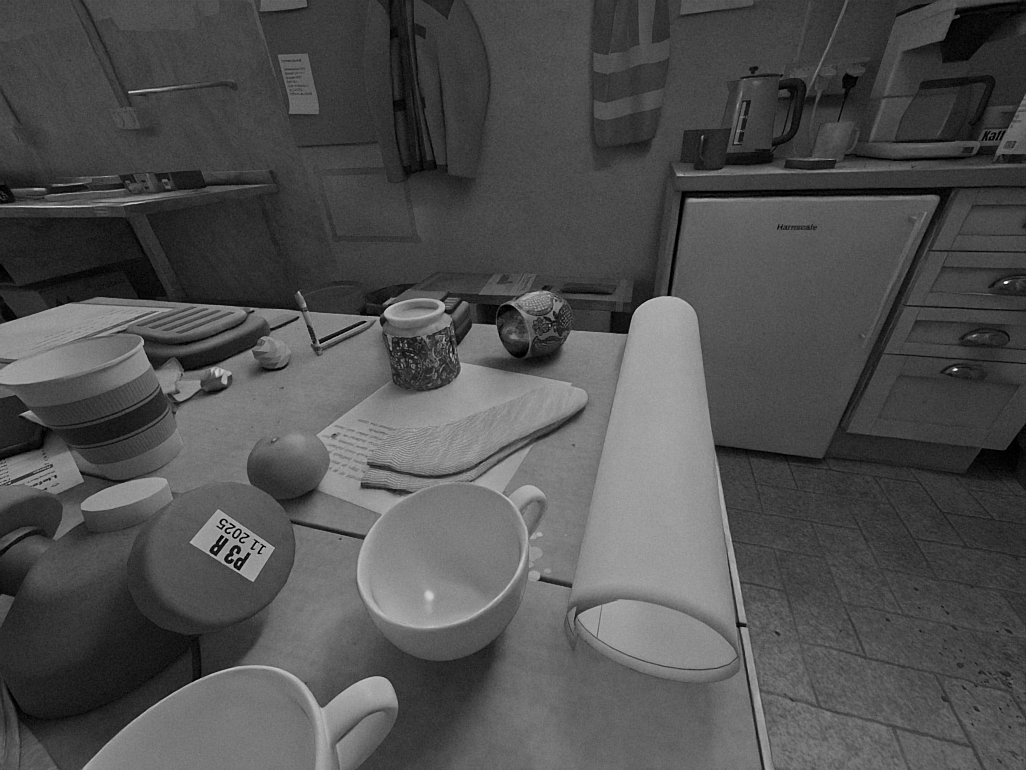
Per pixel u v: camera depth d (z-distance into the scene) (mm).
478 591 251
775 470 1344
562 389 437
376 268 2091
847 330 1101
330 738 152
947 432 1182
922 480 1279
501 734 198
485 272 1939
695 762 186
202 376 532
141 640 218
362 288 2018
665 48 1303
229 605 213
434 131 1521
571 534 296
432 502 256
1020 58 1158
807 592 990
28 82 2074
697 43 1324
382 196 1882
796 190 1043
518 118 1571
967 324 1038
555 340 500
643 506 233
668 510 228
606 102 1369
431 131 1527
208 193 1673
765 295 1111
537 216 1741
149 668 221
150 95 1931
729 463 1382
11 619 208
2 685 214
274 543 247
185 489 353
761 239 1045
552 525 303
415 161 1591
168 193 1697
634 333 468
